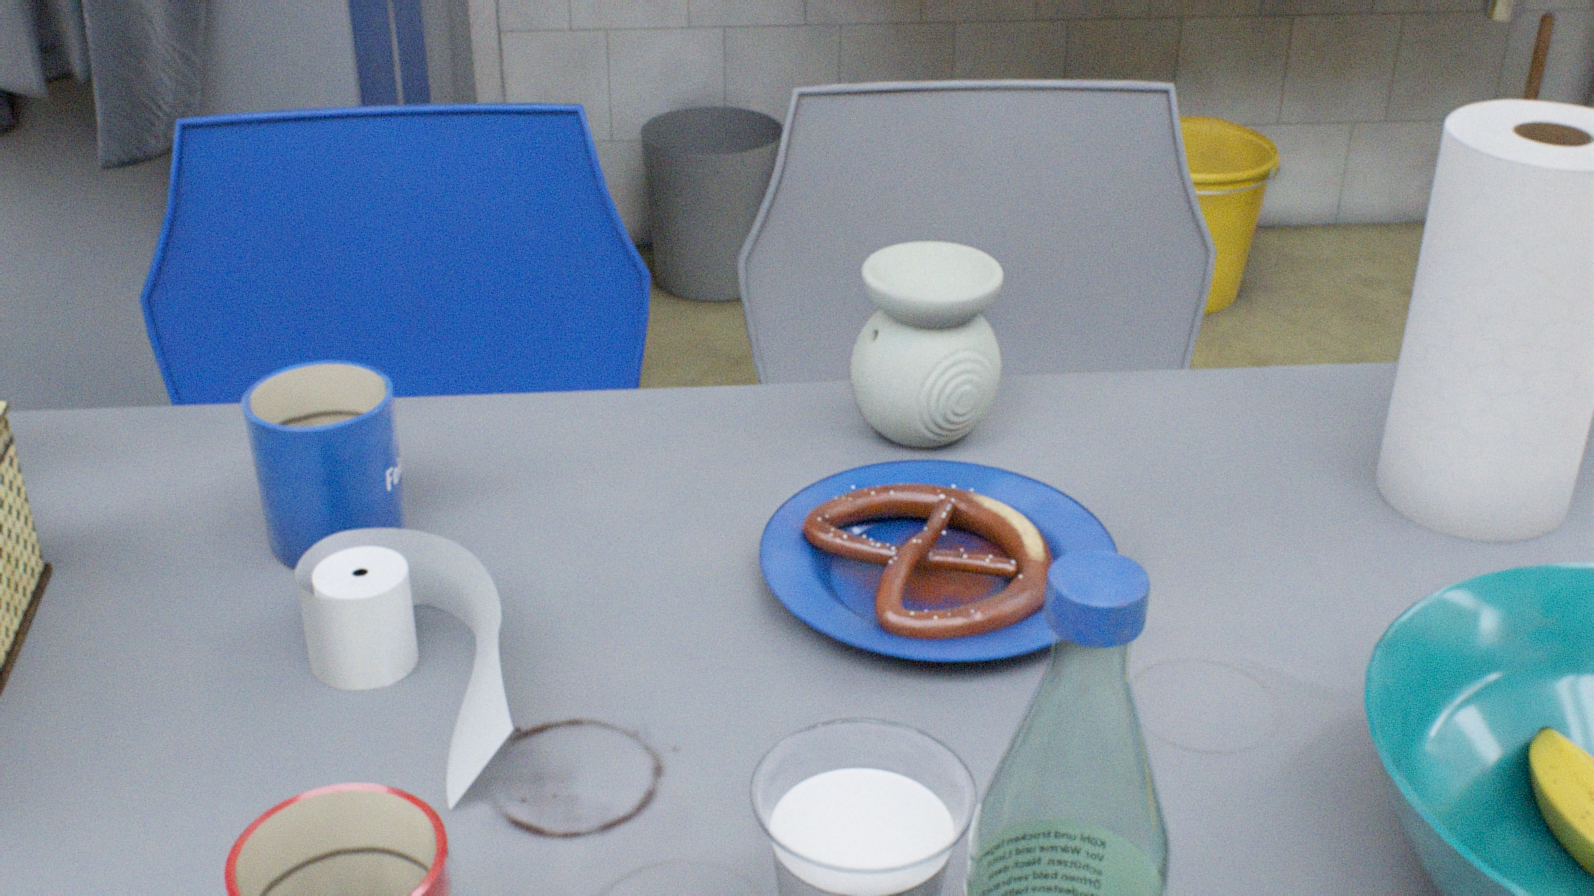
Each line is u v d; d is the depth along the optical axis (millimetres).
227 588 985
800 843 667
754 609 970
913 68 3088
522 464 1104
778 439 1132
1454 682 842
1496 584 849
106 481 1084
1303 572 1003
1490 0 2822
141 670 920
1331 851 807
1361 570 1005
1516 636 856
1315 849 808
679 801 834
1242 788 844
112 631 949
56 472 1093
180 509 1056
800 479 1089
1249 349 2859
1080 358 1624
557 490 1077
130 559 1010
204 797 835
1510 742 841
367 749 866
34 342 1815
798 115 1514
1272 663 929
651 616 963
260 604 972
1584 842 773
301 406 1019
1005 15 3054
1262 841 812
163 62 1596
